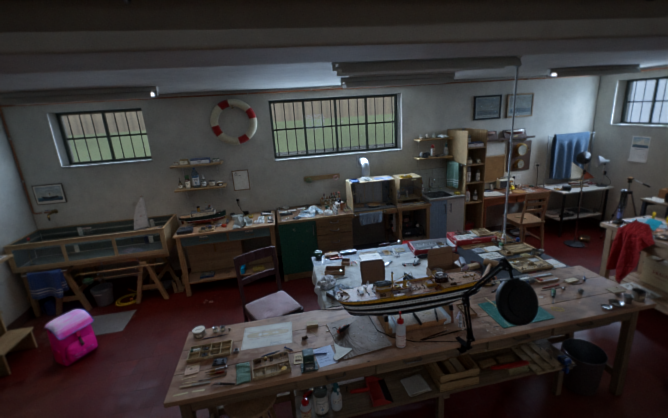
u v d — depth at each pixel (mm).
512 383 2558
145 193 4244
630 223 3188
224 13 592
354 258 3096
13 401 2679
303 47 642
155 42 582
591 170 5454
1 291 3487
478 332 1982
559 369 2229
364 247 5056
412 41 671
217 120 4127
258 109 4264
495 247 3129
